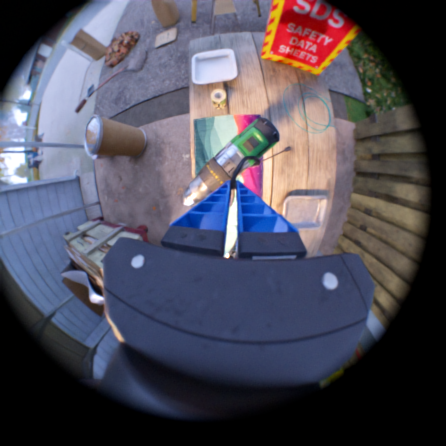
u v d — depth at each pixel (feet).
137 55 3.299
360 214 2.235
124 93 4.142
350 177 2.749
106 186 5.610
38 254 2.734
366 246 1.796
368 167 1.851
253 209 0.264
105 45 3.454
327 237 3.479
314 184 1.051
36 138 8.561
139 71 3.637
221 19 2.189
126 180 5.096
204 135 1.231
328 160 0.941
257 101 1.010
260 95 0.983
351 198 2.729
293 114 0.944
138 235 3.308
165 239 0.180
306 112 0.892
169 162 4.377
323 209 1.003
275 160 1.120
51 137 7.753
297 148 1.026
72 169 6.644
